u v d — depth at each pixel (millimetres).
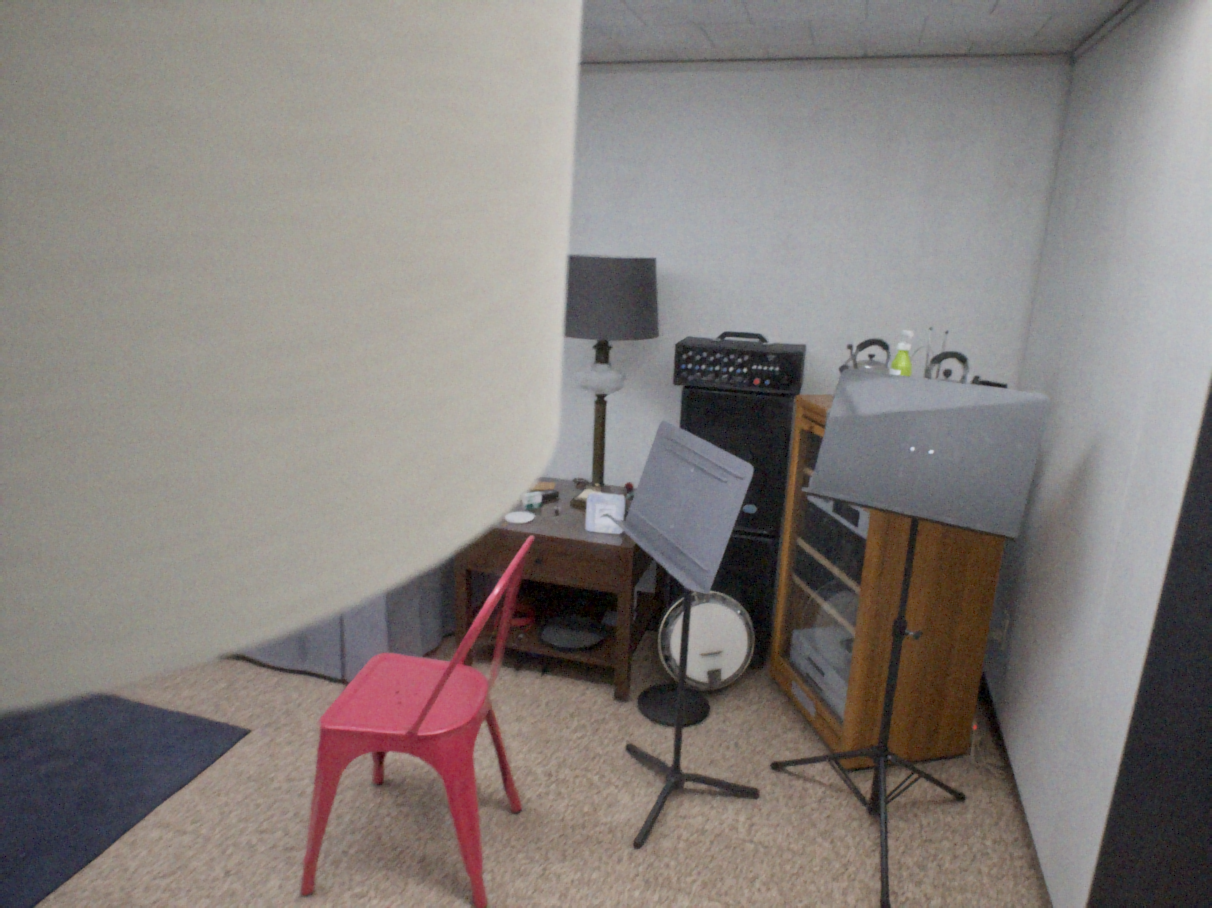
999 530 1766
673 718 2689
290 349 235
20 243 186
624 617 2724
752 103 2849
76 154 185
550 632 2978
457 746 1896
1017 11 2113
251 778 2355
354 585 282
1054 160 2632
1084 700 1793
